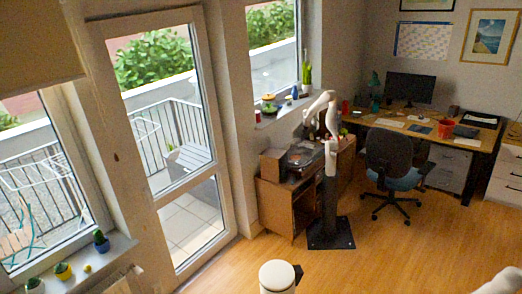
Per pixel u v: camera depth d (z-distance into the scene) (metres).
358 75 4.170
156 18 1.949
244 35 2.379
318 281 2.673
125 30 1.823
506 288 1.434
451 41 3.441
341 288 2.598
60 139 1.767
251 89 2.596
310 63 3.437
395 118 3.693
